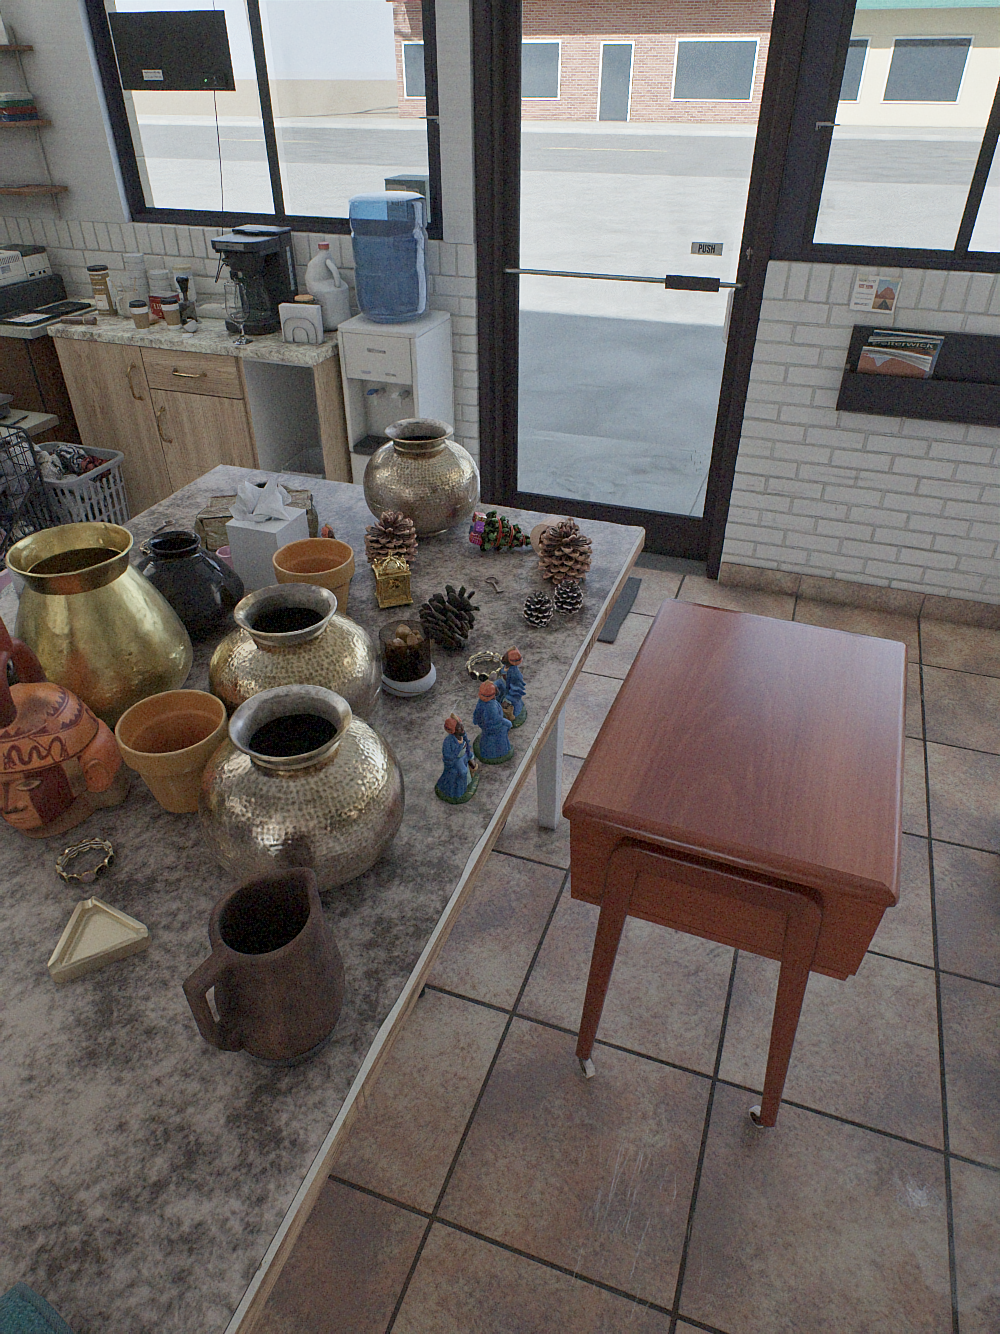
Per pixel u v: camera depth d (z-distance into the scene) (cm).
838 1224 160.5
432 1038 191.3
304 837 97.7
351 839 100.1
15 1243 77.0
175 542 156.2
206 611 150.9
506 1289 152.2
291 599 129.0
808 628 187.0
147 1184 81.0
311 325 315.6
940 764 264.6
